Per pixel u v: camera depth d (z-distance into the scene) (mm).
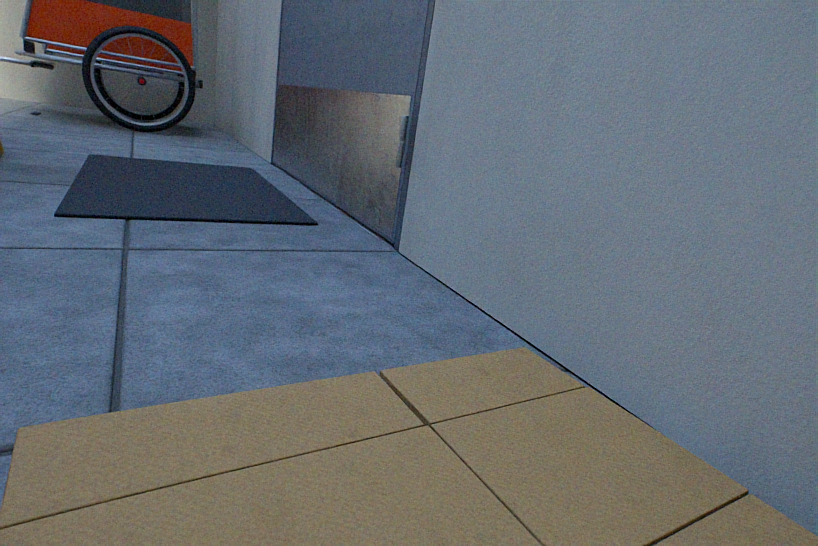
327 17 1417
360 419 425
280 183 1627
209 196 1254
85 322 563
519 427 447
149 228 940
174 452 355
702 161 478
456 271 852
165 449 356
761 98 433
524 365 569
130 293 654
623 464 417
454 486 363
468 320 740
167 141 2235
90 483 318
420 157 957
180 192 1249
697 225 482
